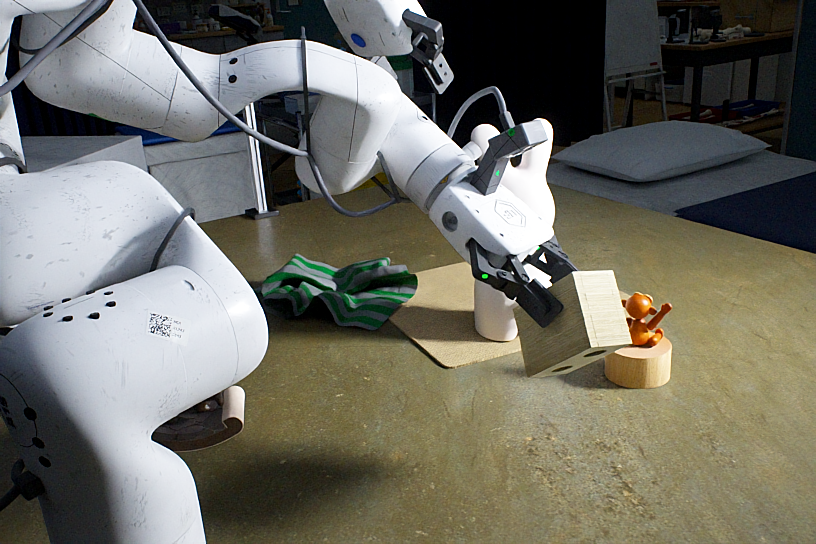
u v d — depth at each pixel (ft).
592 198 5.889
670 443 2.894
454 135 12.408
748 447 2.844
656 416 3.067
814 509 2.517
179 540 1.733
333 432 3.104
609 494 2.642
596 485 2.691
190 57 2.394
